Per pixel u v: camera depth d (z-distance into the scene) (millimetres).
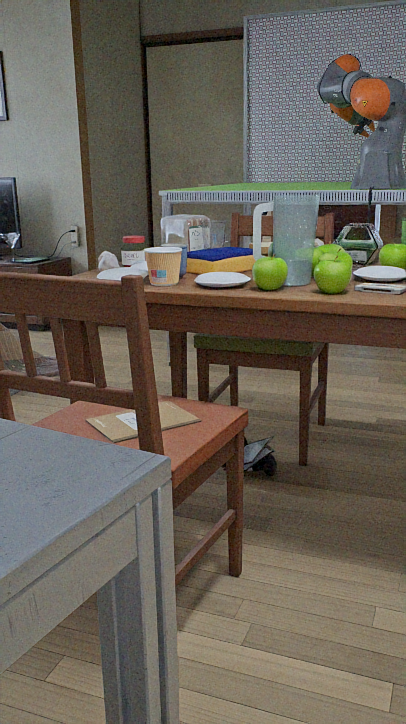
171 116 4784
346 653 1371
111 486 402
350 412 2691
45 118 4111
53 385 1241
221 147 4715
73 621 1480
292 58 3968
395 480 2110
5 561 327
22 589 335
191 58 4623
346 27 3820
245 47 4030
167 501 444
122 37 4454
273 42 3983
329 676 1310
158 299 1500
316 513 1918
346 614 1488
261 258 1471
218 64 4569
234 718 1215
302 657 1361
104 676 471
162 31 4631
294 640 1410
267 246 1866
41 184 4245
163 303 1500
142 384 1128
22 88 4111
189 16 4539
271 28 3966
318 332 1440
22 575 329
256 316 1481
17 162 4264
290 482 2107
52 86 4037
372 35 3783
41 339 3922
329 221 2360
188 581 1614
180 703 1251
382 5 3708
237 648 1389
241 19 4425
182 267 1633
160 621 464
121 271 1604
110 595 447
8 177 4096
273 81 4042
